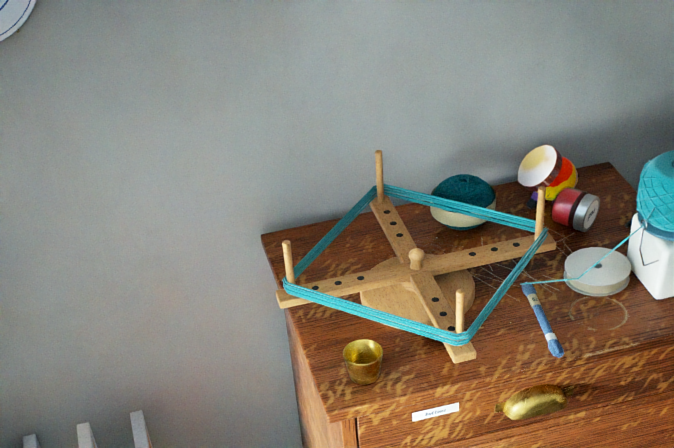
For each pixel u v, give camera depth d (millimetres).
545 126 1514
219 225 1503
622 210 1454
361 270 1411
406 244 1366
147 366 1650
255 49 1335
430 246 1436
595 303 1313
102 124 1358
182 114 1373
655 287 1293
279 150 1442
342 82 1394
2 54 1267
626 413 1366
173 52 1314
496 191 1520
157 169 1420
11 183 1385
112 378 1651
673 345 1297
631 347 1253
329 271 1416
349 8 1327
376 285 1318
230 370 1695
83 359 1612
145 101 1349
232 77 1354
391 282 1320
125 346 1613
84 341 1589
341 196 1516
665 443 1428
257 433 1808
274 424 1802
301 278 1411
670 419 1395
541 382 1288
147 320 1589
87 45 1283
